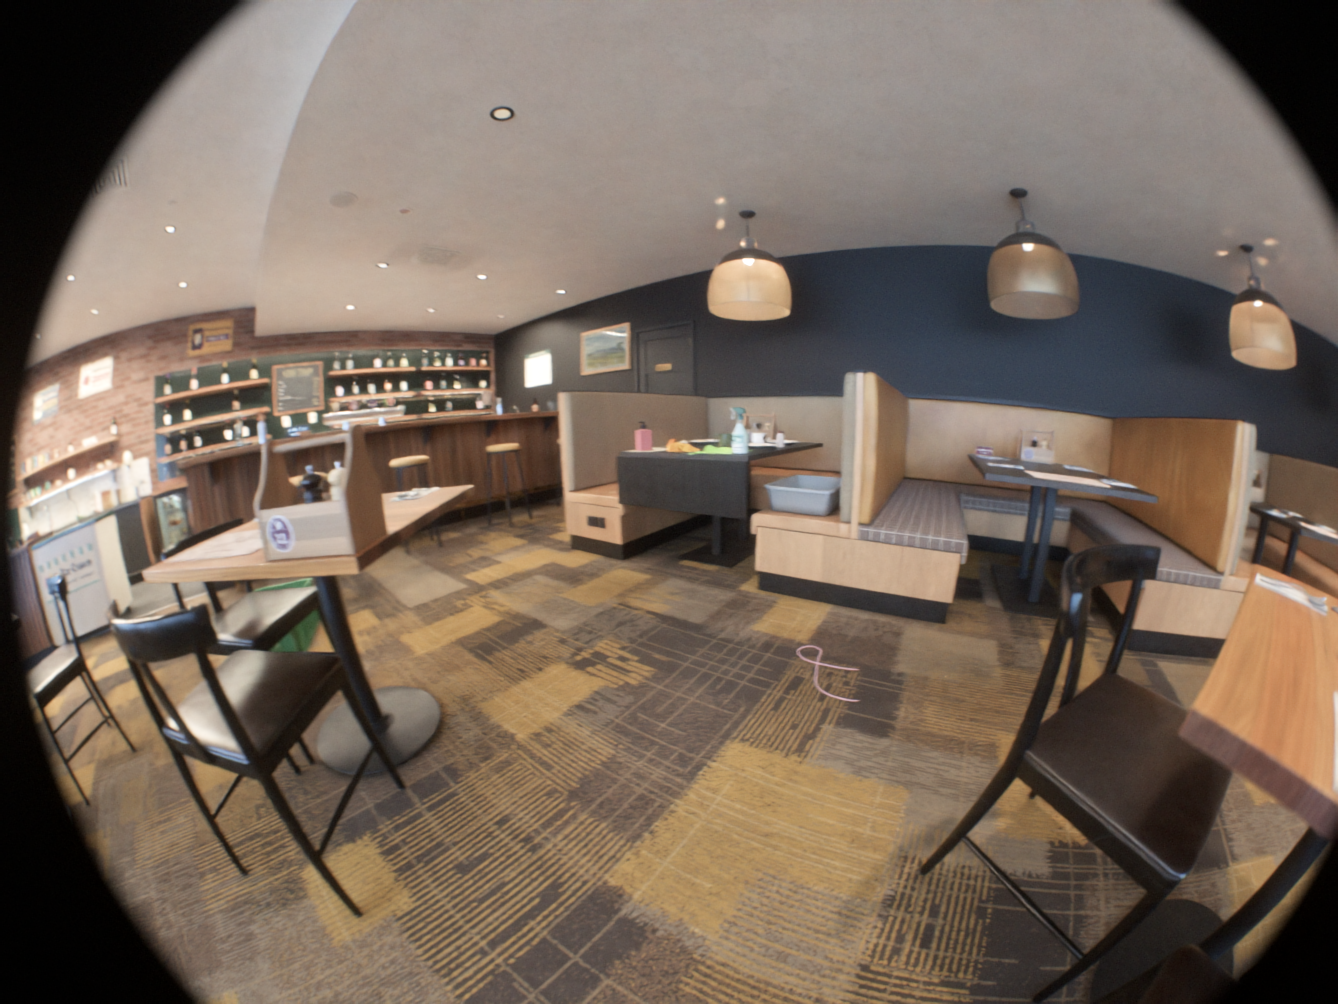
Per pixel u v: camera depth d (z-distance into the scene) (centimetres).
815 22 79.1
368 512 65.2
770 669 156.1
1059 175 133.6
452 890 59.2
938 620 182.7
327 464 269.0
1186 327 175.2
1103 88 51.8
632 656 166.1
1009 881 44.6
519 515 422.4
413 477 348.5
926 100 114.6
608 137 164.7
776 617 199.0
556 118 139.9
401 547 308.1
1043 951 35.4
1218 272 119.3
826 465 381.9
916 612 187.9
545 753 109.4
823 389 376.6
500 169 176.4
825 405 368.8
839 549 201.5
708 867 75.0
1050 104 81.9
